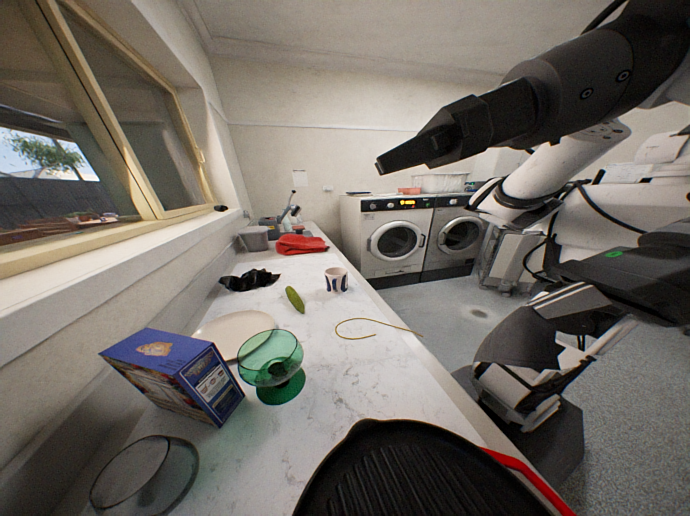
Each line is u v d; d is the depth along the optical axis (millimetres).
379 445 295
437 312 1765
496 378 610
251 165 1933
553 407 532
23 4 507
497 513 231
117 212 5499
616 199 377
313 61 1666
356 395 371
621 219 372
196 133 1265
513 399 567
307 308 644
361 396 369
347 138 2025
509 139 170
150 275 507
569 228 437
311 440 307
